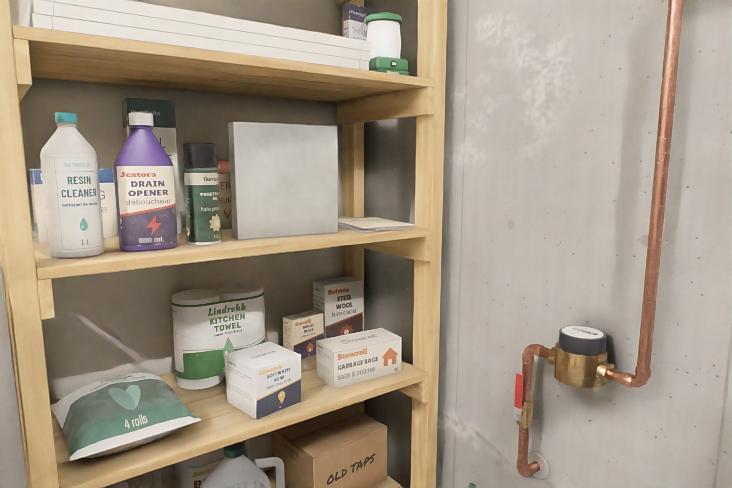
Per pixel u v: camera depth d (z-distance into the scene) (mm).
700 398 902
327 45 1054
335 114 1554
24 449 1116
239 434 1048
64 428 974
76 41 793
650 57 915
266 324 1506
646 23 915
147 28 850
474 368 1329
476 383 1328
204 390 1246
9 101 753
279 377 1132
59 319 1185
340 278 1552
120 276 1251
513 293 1207
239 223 1088
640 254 963
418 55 1274
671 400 942
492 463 1309
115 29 824
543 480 1188
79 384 1227
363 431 1467
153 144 943
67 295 1188
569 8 1029
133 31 839
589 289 1052
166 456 964
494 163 1215
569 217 1073
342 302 1500
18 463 1172
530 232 1153
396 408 1610
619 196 984
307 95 1389
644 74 926
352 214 1566
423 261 1331
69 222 871
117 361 1272
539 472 1187
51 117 1125
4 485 1161
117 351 1269
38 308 809
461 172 1301
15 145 764
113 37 824
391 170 1520
